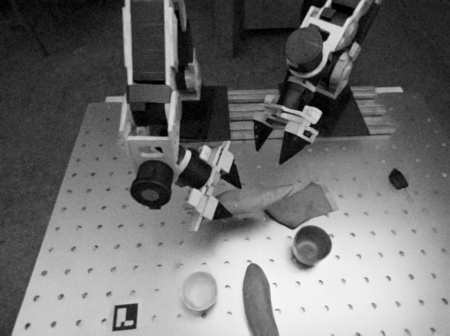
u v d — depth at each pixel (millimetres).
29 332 558
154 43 419
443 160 794
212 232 675
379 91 961
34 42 2661
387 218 695
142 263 634
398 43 2656
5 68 2441
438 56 2541
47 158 1898
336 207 709
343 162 790
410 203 718
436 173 769
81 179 758
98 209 709
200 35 2726
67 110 2154
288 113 554
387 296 594
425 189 741
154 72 424
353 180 771
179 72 667
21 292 1426
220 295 596
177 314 576
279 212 690
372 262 634
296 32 472
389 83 2332
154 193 431
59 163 1875
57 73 2403
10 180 1800
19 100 2216
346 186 746
